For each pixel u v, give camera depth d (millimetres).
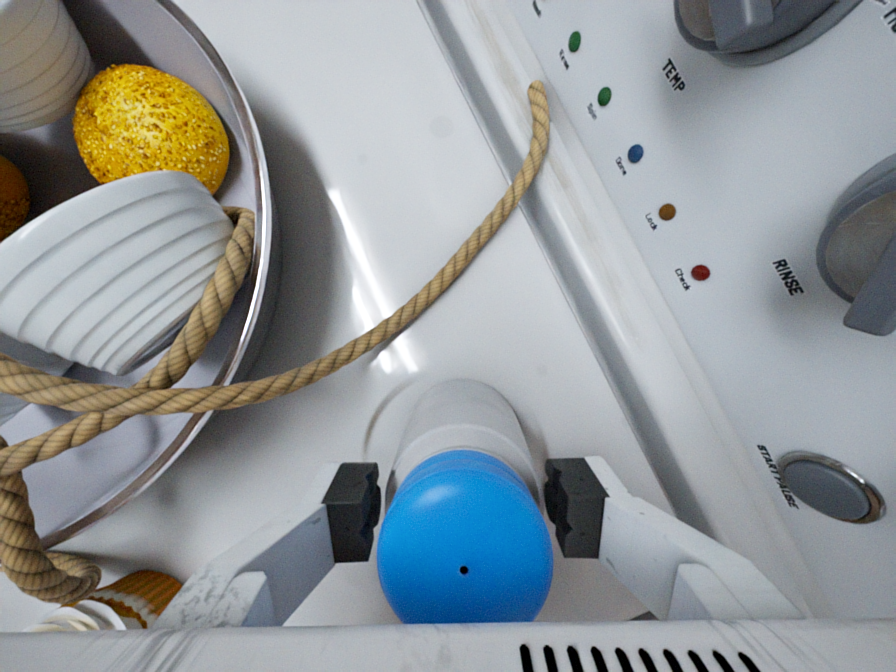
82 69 157
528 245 184
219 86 150
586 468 83
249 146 135
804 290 118
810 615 165
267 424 181
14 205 172
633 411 199
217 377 129
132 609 151
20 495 121
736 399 156
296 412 181
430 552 66
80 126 156
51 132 196
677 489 190
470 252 174
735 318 142
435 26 228
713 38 98
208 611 51
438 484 68
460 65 217
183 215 120
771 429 147
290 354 183
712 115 122
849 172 99
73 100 159
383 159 189
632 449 174
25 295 98
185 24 141
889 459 116
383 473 176
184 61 164
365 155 190
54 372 159
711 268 143
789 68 101
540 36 174
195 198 127
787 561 166
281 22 198
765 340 135
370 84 193
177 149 158
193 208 124
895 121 88
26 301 99
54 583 127
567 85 171
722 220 132
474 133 191
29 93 143
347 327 183
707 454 173
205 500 180
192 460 182
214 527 179
